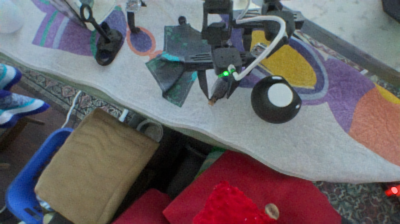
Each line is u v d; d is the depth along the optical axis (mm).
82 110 1453
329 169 496
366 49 541
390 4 569
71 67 564
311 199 609
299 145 514
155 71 562
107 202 602
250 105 540
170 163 945
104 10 585
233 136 517
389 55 537
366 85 544
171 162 961
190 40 588
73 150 630
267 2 398
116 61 570
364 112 537
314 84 557
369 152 511
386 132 524
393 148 514
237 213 409
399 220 1285
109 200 604
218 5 381
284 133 522
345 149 512
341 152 510
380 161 504
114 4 606
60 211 592
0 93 1006
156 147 701
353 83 546
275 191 586
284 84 485
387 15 570
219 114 533
